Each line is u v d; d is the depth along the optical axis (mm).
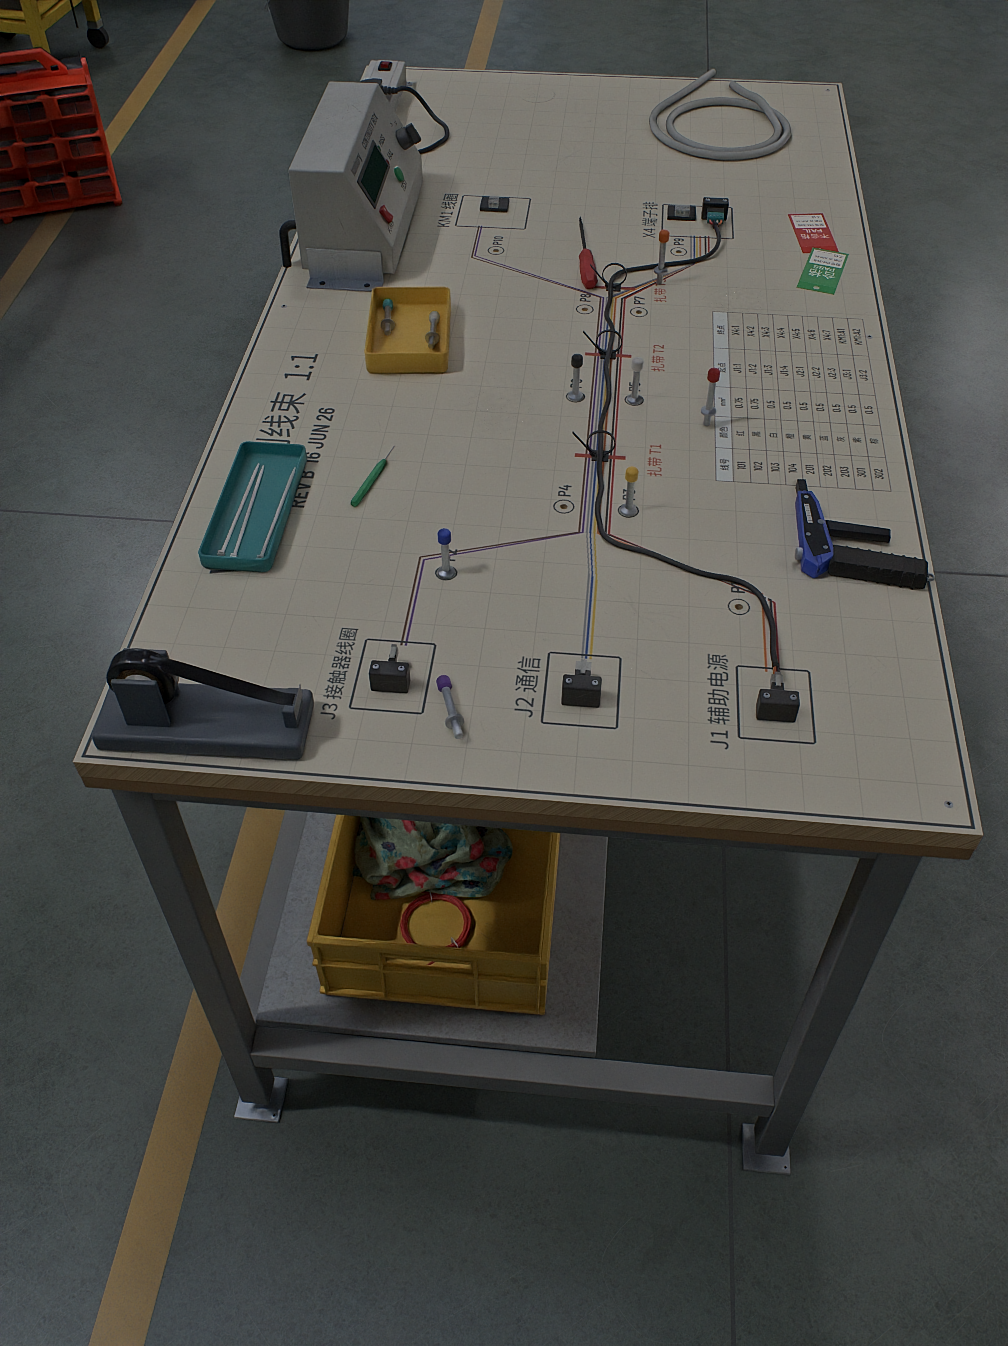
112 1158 1700
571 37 4253
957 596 2422
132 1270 1603
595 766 1085
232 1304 1575
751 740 1104
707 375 1476
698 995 1857
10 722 2222
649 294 1596
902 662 1165
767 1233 1629
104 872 2009
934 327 3050
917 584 1223
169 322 3086
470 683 1151
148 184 3566
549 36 4260
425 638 1190
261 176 3595
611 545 1277
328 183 1524
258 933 1707
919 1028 1820
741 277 1623
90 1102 1753
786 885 1985
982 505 2602
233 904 1967
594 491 1334
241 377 1479
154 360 2976
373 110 1641
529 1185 1672
